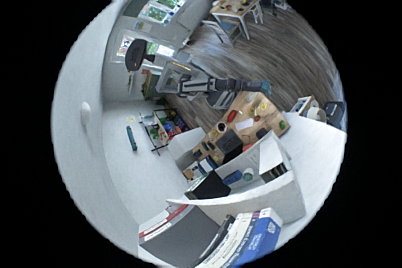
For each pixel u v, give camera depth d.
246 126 0.913
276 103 1.133
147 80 2.183
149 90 2.329
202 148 1.381
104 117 1.428
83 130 0.358
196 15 1.240
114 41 0.743
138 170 1.305
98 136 0.882
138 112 2.290
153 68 2.178
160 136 2.039
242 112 0.887
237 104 0.940
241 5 0.382
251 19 0.796
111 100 1.801
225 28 0.935
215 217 0.244
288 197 0.079
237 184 0.598
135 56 0.338
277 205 0.094
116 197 0.570
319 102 0.476
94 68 0.507
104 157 0.918
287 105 0.999
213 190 0.563
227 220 0.166
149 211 0.838
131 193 0.906
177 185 1.526
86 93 0.424
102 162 0.726
